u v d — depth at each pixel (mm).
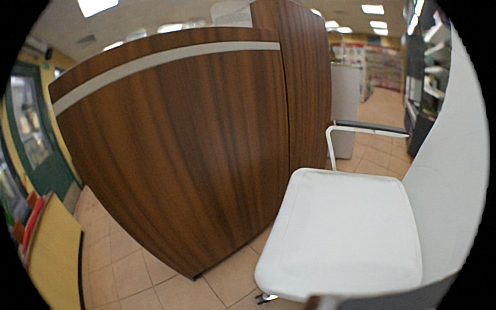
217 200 511
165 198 386
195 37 291
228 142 463
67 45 938
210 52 331
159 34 238
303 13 466
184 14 2577
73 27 678
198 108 370
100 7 746
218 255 629
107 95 219
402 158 1018
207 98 375
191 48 298
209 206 497
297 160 768
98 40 1692
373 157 1165
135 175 315
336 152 1272
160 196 374
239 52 379
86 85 177
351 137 1128
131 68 233
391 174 916
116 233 865
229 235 623
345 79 917
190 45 295
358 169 1090
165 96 307
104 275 515
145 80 264
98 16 951
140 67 245
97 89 200
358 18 2686
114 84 222
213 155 445
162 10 1977
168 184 381
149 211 363
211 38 316
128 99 255
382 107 2396
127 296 439
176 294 519
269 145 587
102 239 790
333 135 1209
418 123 790
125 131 272
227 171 498
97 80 191
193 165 413
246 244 777
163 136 336
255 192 629
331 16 3180
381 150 1219
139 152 308
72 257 442
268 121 541
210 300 501
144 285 536
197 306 468
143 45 228
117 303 369
